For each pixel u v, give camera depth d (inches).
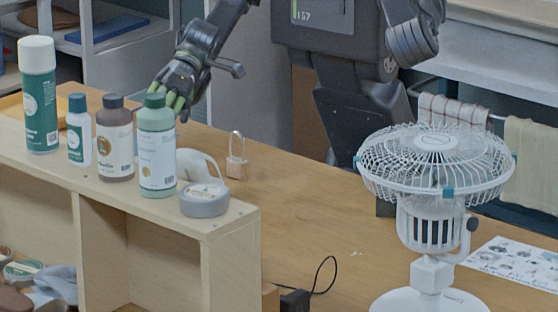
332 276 116.48
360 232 123.33
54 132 110.32
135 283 111.89
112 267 110.63
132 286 112.21
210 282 100.11
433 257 108.06
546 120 193.84
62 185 106.93
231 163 132.66
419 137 105.67
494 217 203.38
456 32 186.73
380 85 145.52
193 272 107.32
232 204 102.52
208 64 129.19
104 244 109.44
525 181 176.87
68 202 114.30
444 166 102.14
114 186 105.31
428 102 183.22
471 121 179.39
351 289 114.57
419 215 105.51
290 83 216.10
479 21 182.04
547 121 193.78
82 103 106.86
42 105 109.06
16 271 115.73
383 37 137.74
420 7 124.19
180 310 109.43
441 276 108.21
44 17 213.06
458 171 105.10
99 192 104.51
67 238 115.66
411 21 122.97
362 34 137.63
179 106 124.65
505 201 179.06
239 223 100.82
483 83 175.78
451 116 181.39
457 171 105.13
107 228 109.27
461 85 200.97
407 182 105.08
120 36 225.77
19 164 109.48
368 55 138.01
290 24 141.37
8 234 120.48
